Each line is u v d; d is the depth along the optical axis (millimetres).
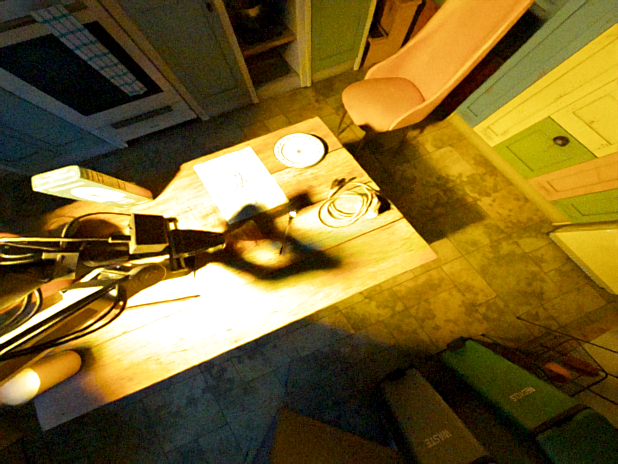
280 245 433
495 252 1182
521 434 651
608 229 935
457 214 1238
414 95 855
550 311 1106
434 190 1275
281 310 402
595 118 827
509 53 958
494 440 786
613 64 719
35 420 1002
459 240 1200
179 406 1013
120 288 234
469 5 623
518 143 1106
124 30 834
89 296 195
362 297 1129
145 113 1151
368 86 864
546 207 1198
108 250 223
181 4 805
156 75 984
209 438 981
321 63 1321
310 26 1071
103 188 353
